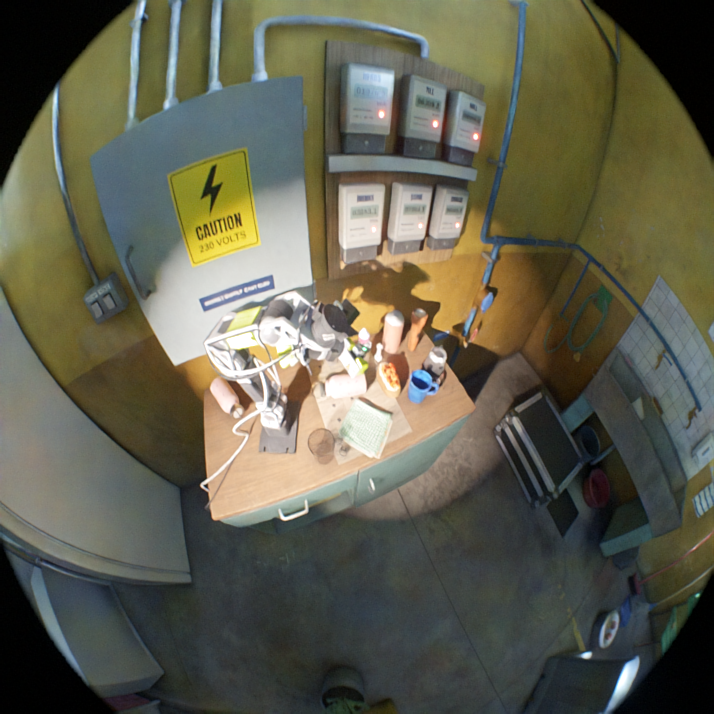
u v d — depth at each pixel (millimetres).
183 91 223
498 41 281
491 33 260
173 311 458
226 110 248
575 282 1408
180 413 854
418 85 370
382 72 330
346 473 705
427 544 1210
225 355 493
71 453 393
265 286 546
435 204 691
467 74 394
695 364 417
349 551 1180
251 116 279
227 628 784
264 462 700
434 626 899
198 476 1247
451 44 311
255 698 507
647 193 509
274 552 1133
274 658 727
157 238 336
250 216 417
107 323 455
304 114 320
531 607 864
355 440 753
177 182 291
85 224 253
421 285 983
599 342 1307
